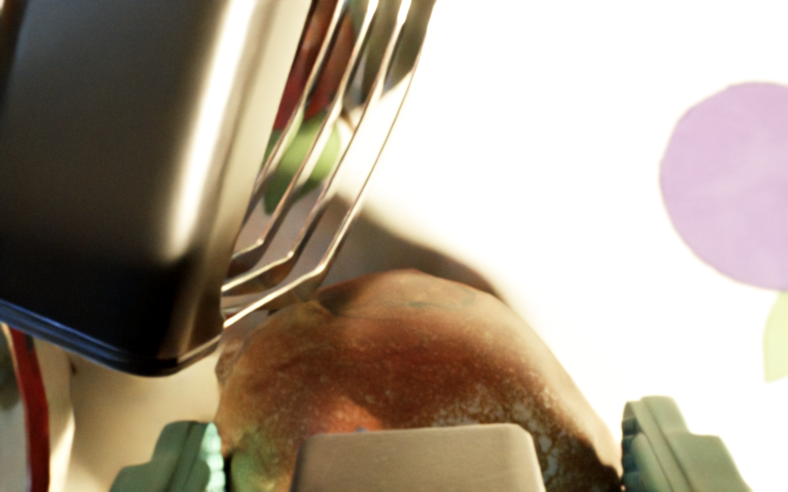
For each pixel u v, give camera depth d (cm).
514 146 27.8
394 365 24.4
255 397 25.3
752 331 27.0
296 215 29.4
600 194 27.5
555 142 27.6
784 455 27.3
